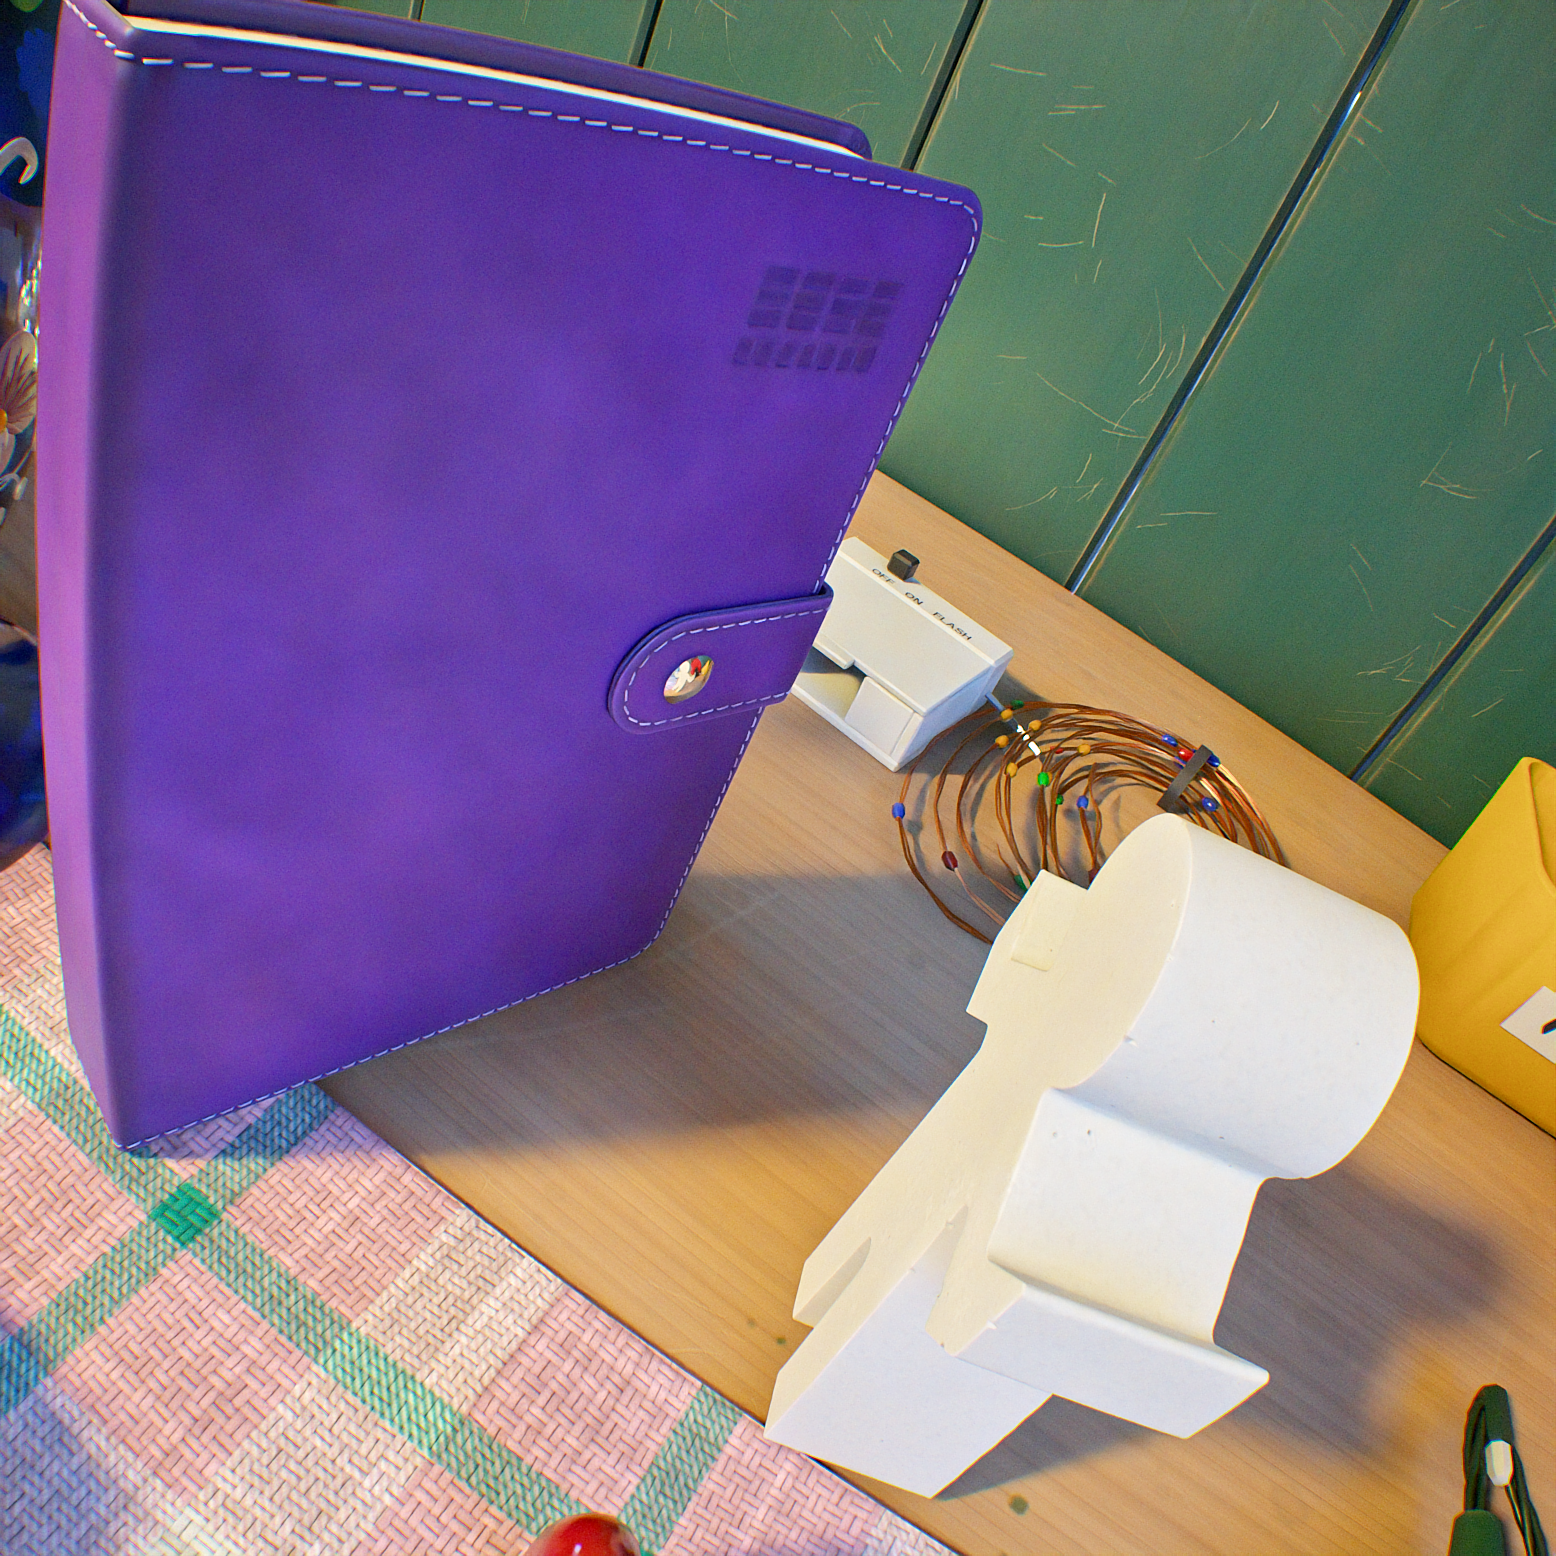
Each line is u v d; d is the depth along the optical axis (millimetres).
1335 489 345
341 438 101
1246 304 337
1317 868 329
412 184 88
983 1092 136
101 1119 158
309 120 79
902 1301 135
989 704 331
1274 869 112
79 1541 117
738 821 258
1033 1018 131
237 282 84
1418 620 348
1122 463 380
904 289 136
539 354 109
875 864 263
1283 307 330
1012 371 386
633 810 180
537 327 106
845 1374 145
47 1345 132
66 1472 122
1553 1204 254
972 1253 115
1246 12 298
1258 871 110
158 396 87
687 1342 167
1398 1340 209
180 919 130
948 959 248
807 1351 157
